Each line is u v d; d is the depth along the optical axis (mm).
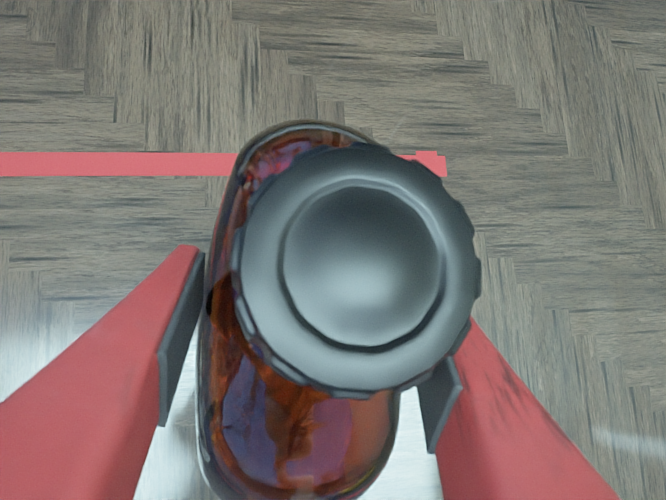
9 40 272
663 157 336
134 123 276
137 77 281
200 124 283
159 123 278
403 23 319
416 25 321
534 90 328
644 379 302
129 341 69
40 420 55
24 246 254
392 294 61
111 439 56
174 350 75
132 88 279
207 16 296
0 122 263
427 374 63
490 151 313
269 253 61
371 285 61
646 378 303
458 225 66
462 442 71
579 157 324
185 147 279
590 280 308
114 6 287
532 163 317
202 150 280
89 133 270
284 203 62
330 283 60
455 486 71
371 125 301
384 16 318
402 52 315
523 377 288
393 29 317
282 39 302
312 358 59
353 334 61
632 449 292
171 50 288
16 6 276
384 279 61
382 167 65
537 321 297
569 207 315
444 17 326
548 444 66
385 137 302
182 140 279
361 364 60
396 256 62
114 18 285
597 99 336
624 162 330
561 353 296
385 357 61
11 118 264
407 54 315
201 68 289
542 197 313
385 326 62
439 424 78
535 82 329
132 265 262
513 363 289
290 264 61
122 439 57
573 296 304
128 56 283
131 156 272
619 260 315
